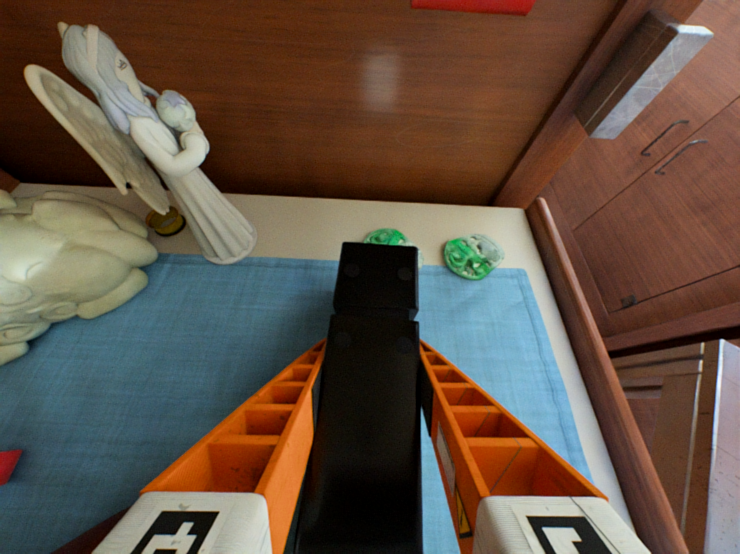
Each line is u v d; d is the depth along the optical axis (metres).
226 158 0.264
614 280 1.023
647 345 0.882
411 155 0.254
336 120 0.225
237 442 0.076
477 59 0.182
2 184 0.247
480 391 0.101
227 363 0.184
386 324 0.132
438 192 0.296
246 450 0.076
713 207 0.739
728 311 0.666
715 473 0.203
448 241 0.243
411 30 0.169
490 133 0.231
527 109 0.211
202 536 0.052
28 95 0.214
